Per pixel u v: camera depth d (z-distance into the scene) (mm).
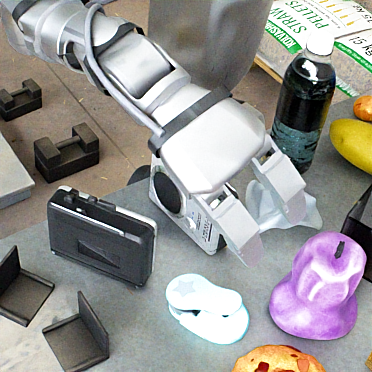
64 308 647
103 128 2090
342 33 2372
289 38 2263
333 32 2349
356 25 2432
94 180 1918
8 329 611
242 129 530
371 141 878
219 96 532
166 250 735
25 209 1774
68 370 590
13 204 1775
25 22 564
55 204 634
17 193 1730
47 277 668
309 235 804
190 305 653
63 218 641
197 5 805
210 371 639
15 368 584
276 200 571
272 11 2358
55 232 661
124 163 1999
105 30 537
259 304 713
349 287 664
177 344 652
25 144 1954
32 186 1757
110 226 632
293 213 587
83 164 1918
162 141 513
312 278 641
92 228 639
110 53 522
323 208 844
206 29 826
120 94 514
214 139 522
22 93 2017
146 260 660
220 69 891
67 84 2208
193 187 514
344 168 910
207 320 664
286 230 801
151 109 521
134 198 779
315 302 662
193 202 714
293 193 562
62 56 558
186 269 723
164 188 741
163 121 518
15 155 1811
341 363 682
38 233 706
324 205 848
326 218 832
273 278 744
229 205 536
